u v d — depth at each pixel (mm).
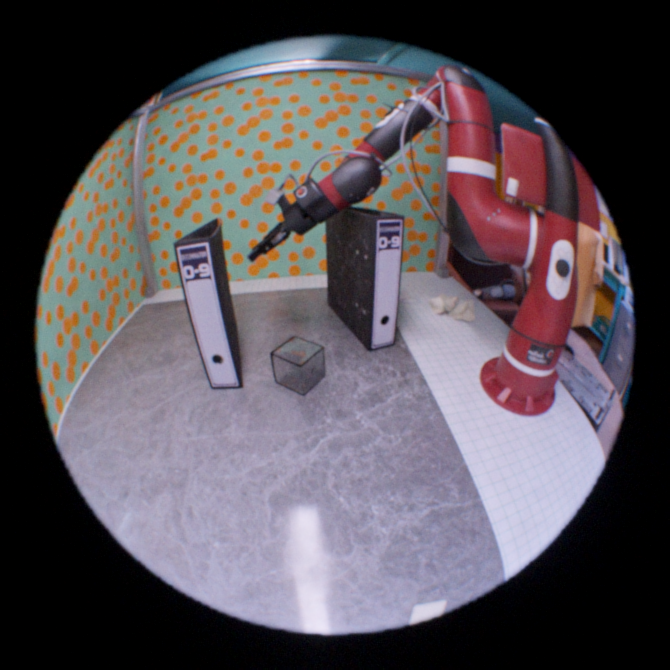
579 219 351
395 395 565
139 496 333
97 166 498
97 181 552
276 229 602
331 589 247
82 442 391
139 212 890
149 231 976
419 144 916
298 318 849
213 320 499
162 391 568
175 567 233
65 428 401
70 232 479
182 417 506
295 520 343
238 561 275
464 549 278
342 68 692
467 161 436
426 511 346
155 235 991
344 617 200
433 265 1194
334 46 1056
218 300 480
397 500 368
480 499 347
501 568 220
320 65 672
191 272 447
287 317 856
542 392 489
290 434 485
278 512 353
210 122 784
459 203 486
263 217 1026
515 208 446
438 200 1044
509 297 1804
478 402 536
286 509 359
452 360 662
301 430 493
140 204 875
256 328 803
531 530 266
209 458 429
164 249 1029
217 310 489
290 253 1114
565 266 367
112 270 786
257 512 351
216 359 634
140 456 408
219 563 266
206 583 225
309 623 185
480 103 360
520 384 498
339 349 709
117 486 334
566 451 382
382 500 370
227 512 345
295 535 322
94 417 466
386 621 183
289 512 354
